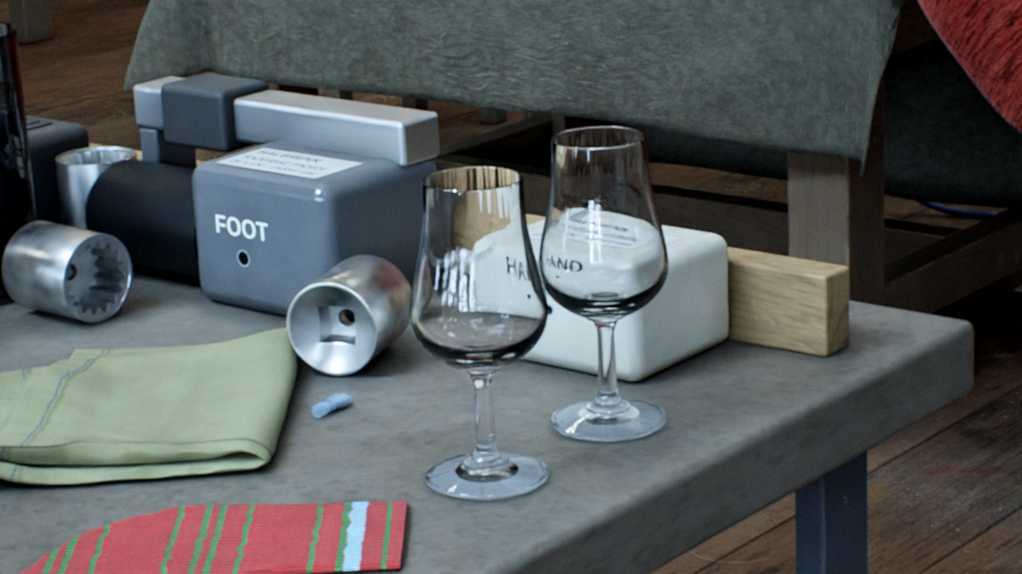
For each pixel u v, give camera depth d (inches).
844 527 48.34
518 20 107.96
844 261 102.81
